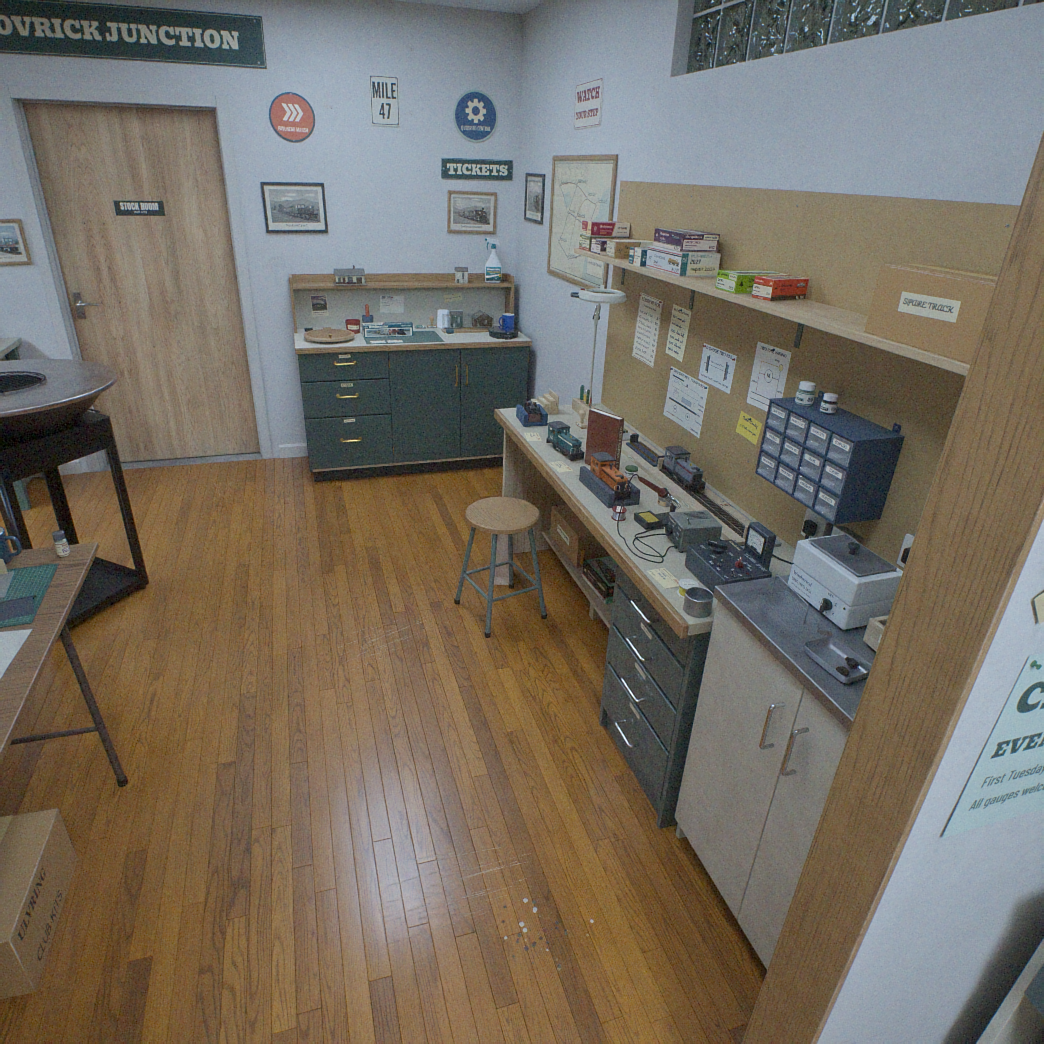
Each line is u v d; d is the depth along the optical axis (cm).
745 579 183.5
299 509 398.6
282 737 240.0
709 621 177.1
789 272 202.8
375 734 243.2
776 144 206.1
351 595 321.2
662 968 174.1
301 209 405.8
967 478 68.0
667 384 278.1
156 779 221.1
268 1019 159.7
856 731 86.4
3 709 141.4
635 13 276.1
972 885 95.2
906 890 89.2
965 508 68.5
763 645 153.0
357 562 348.1
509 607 317.5
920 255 159.5
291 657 279.2
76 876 189.5
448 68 397.0
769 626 155.0
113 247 394.8
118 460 291.3
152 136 377.5
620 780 228.9
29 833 177.5
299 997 164.4
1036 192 58.5
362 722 248.2
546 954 176.3
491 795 221.3
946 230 152.3
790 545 215.8
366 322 432.7
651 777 213.2
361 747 237.5
